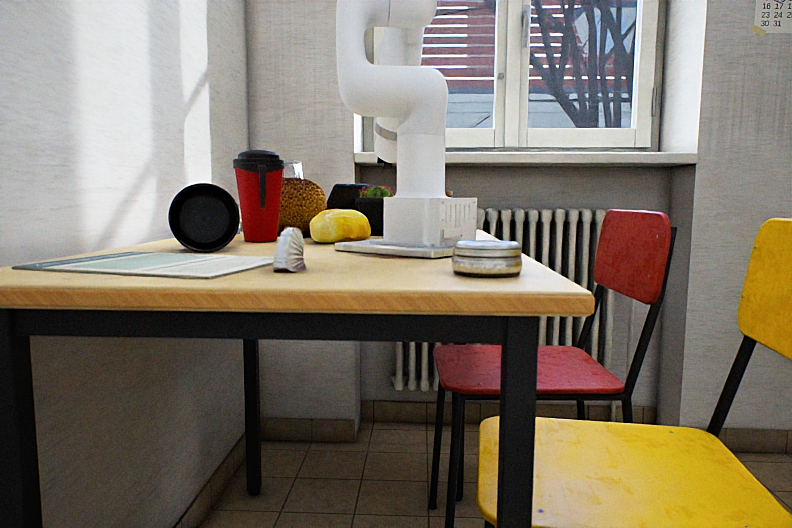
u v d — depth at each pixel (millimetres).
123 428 1173
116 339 1142
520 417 654
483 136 2252
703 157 1936
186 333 669
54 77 941
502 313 599
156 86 1302
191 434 1524
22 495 696
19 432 689
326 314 658
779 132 1916
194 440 1544
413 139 967
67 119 977
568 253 2060
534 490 814
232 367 1852
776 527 725
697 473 866
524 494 664
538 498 792
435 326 654
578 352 1535
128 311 669
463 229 982
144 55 1244
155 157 1301
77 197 1007
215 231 1055
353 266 793
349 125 1980
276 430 2110
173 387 1409
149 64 1267
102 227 1087
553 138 2240
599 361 2175
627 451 940
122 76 1154
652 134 2243
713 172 1940
